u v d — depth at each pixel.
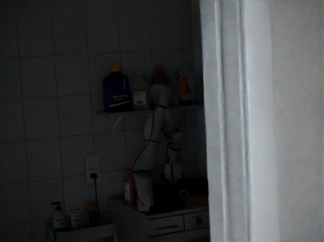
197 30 4.750
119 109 4.481
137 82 4.513
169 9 4.743
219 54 1.280
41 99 4.442
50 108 4.469
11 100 4.368
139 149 4.738
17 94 4.379
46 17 4.415
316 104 1.315
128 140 4.700
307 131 1.313
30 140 4.437
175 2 4.756
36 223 4.499
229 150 1.298
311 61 1.303
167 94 4.245
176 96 4.813
